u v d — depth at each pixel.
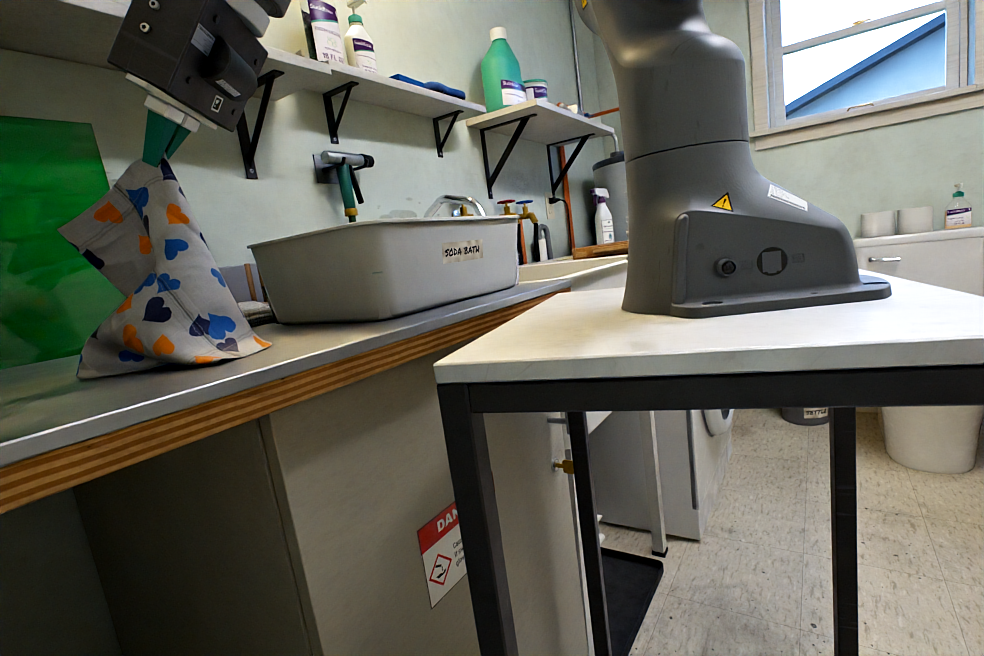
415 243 0.567
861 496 1.616
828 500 1.618
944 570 1.251
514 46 1.895
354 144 1.228
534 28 2.035
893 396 0.269
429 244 0.588
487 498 0.373
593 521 0.759
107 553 0.707
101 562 0.733
